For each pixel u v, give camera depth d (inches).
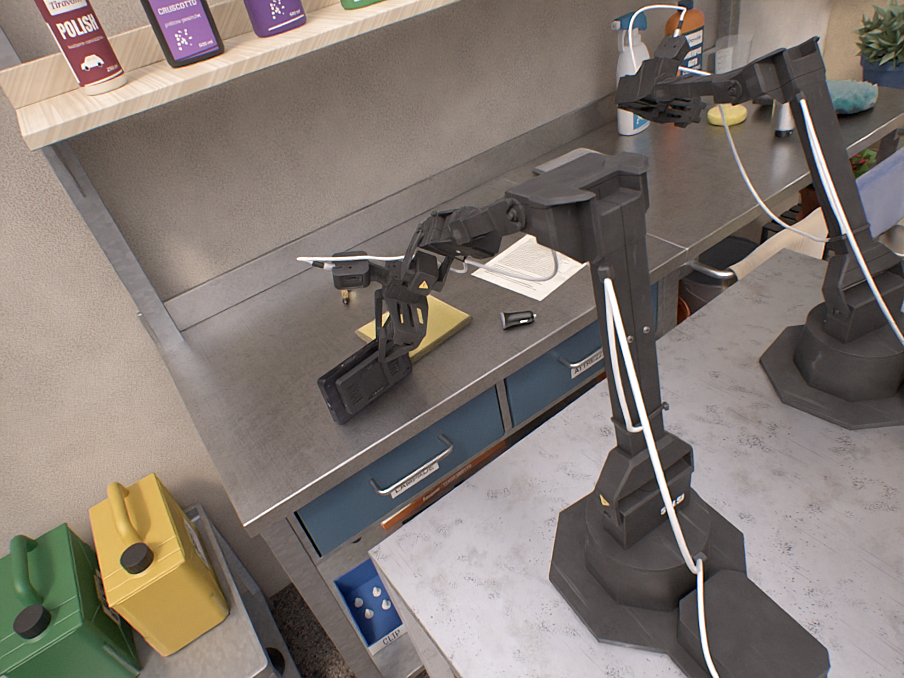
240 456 34.80
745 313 37.90
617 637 23.99
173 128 41.10
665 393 34.02
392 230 53.25
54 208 39.22
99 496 49.66
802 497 27.47
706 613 22.32
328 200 49.74
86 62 31.09
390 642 51.18
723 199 46.51
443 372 37.08
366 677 45.19
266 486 32.61
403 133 50.89
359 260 30.87
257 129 44.20
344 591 55.02
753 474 28.90
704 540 23.38
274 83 43.48
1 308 39.96
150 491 47.48
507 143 56.60
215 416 38.05
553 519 29.15
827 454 28.94
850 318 28.91
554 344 38.56
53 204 39.09
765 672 20.43
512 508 30.09
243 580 60.67
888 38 64.82
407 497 38.96
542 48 54.94
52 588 41.92
